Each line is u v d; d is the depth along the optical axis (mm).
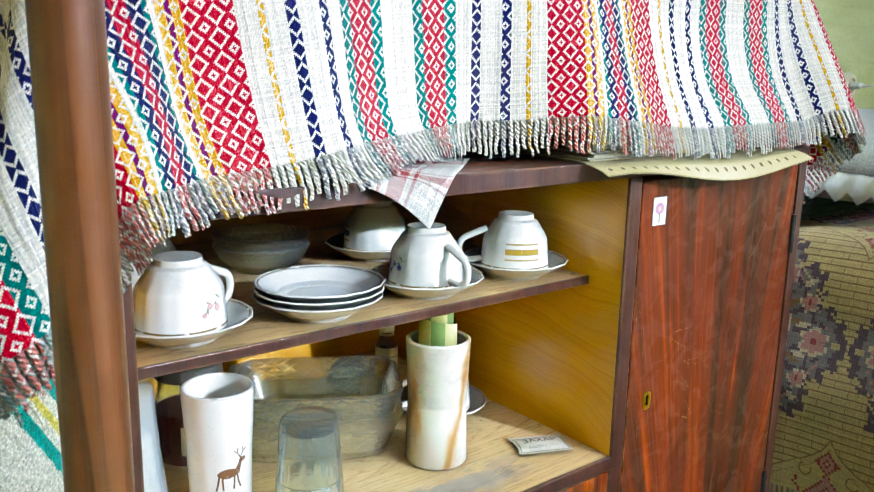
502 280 861
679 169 832
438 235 779
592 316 893
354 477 838
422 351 828
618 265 856
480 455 892
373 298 730
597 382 898
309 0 591
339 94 618
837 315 1197
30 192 450
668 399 946
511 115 764
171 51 551
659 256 885
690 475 1006
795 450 1247
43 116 357
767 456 1122
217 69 575
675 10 874
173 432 834
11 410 453
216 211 543
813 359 1217
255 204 569
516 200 964
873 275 1166
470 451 901
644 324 890
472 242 1035
